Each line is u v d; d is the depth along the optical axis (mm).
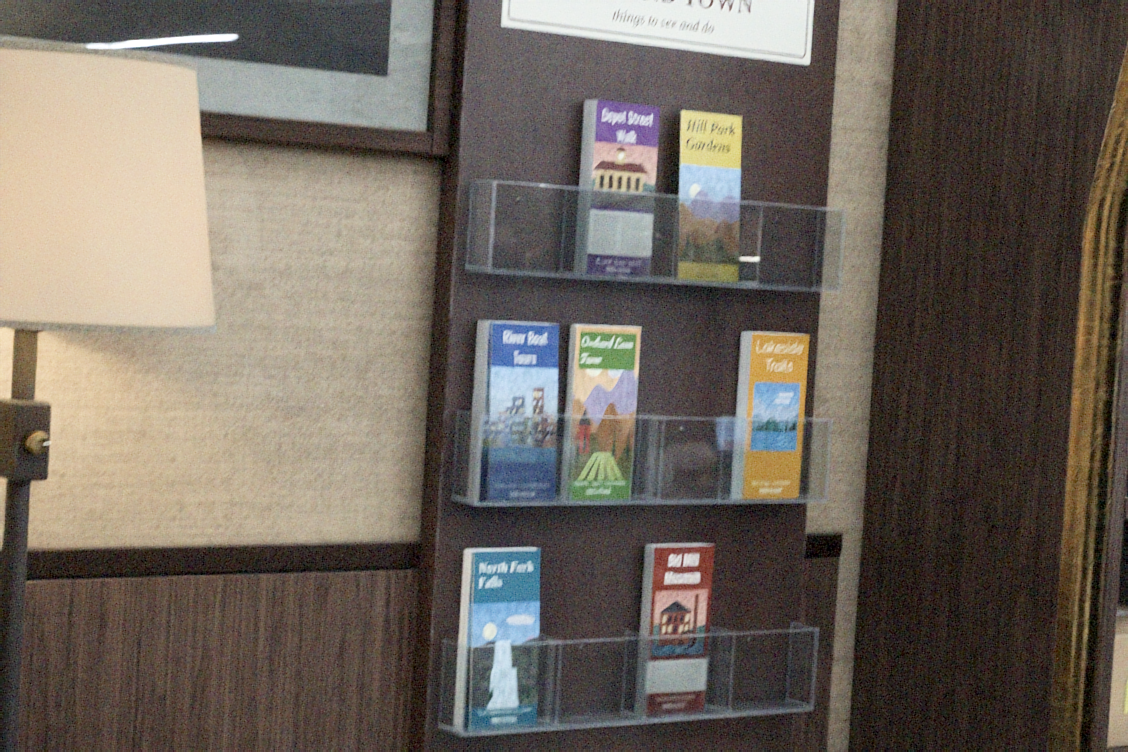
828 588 3499
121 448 2853
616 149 3149
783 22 3330
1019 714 3287
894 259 3495
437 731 3085
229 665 2948
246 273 2932
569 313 3158
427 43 3042
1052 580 3246
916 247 3461
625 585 3242
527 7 3087
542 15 3101
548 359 3105
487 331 3059
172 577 2896
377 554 3056
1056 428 3247
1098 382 2105
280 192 2951
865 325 3513
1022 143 3306
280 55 2923
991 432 3339
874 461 3518
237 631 2951
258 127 2898
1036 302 3280
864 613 3527
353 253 3015
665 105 3225
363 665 3057
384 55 3006
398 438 3072
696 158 3230
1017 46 3317
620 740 3255
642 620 3251
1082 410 2111
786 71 3340
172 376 2885
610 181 3147
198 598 2918
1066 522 2123
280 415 2972
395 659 3084
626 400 3199
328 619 3024
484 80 3058
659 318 3243
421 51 3037
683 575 3269
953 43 3413
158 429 2879
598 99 3161
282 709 2995
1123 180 2096
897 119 3497
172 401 2887
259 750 2980
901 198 3487
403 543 3077
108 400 2840
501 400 3063
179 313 2475
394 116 3021
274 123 2910
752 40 3301
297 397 2984
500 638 3098
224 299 2917
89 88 2411
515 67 3083
